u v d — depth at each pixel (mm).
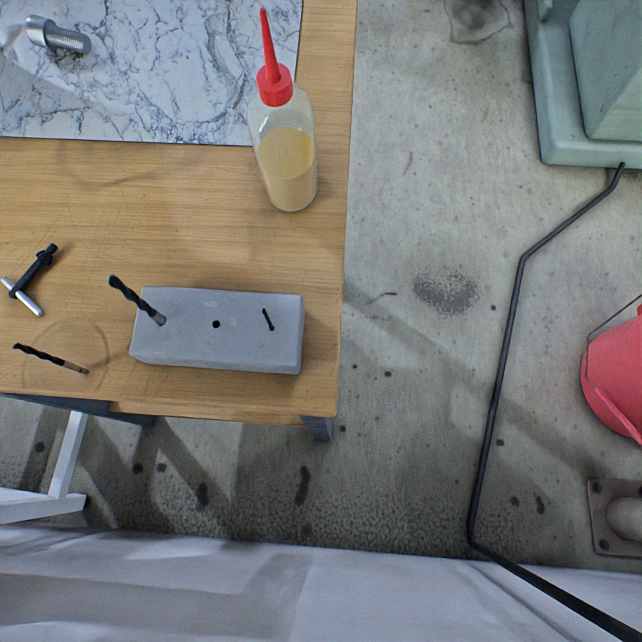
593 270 1267
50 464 1134
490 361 1191
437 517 1074
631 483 1078
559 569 1009
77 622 492
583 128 1302
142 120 475
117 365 392
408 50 1542
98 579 659
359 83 1501
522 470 1103
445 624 582
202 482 1112
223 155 460
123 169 457
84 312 409
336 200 439
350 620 570
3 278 412
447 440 1130
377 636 522
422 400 1163
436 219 1330
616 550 1033
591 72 1268
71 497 1027
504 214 1330
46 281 419
